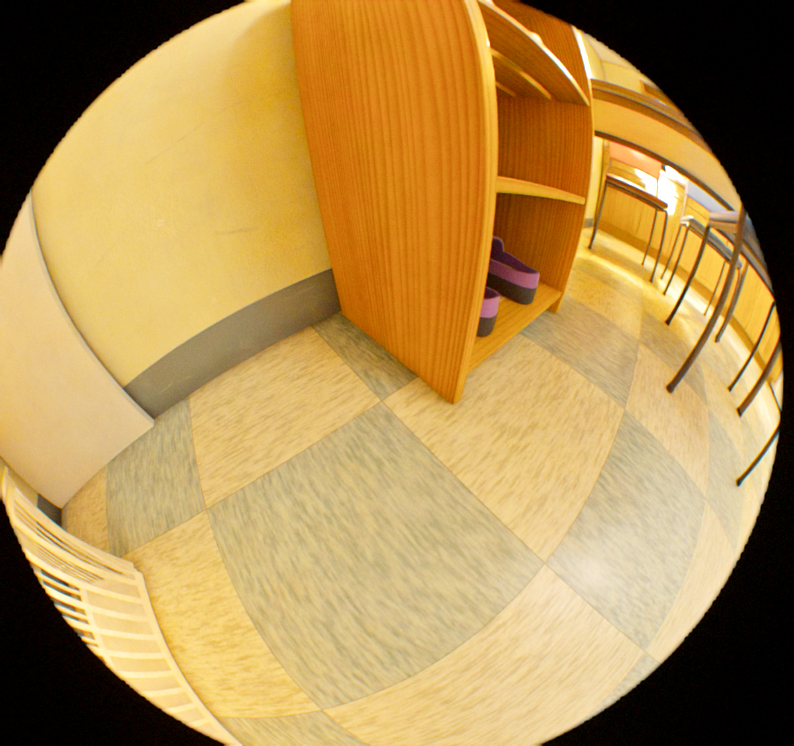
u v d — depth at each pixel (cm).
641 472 20.2
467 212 15.6
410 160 16.1
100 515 19.2
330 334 46.9
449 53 5.4
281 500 25.7
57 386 14.5
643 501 17.3
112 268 18.4
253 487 26.8
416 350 33.7
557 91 11.2
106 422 25.7
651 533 13.6
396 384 36.7
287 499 25.8
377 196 22.4
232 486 26.8
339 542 22.2
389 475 27.2
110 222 14.1
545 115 19.2
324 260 43.7
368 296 37.1
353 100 14.3
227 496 25.8
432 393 34.9
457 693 8.1
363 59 9.0
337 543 22.1
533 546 19.0
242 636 13.1
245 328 41.3
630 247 116.1
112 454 28.4
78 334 16.8
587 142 17.4
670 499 15.1
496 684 7.9
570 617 11.5
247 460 29.6
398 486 26.2
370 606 17.1
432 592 17.7
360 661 12.4
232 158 21.8
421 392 35.2
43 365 10.7
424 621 15.5
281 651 12.6
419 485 26.0
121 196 13.1
